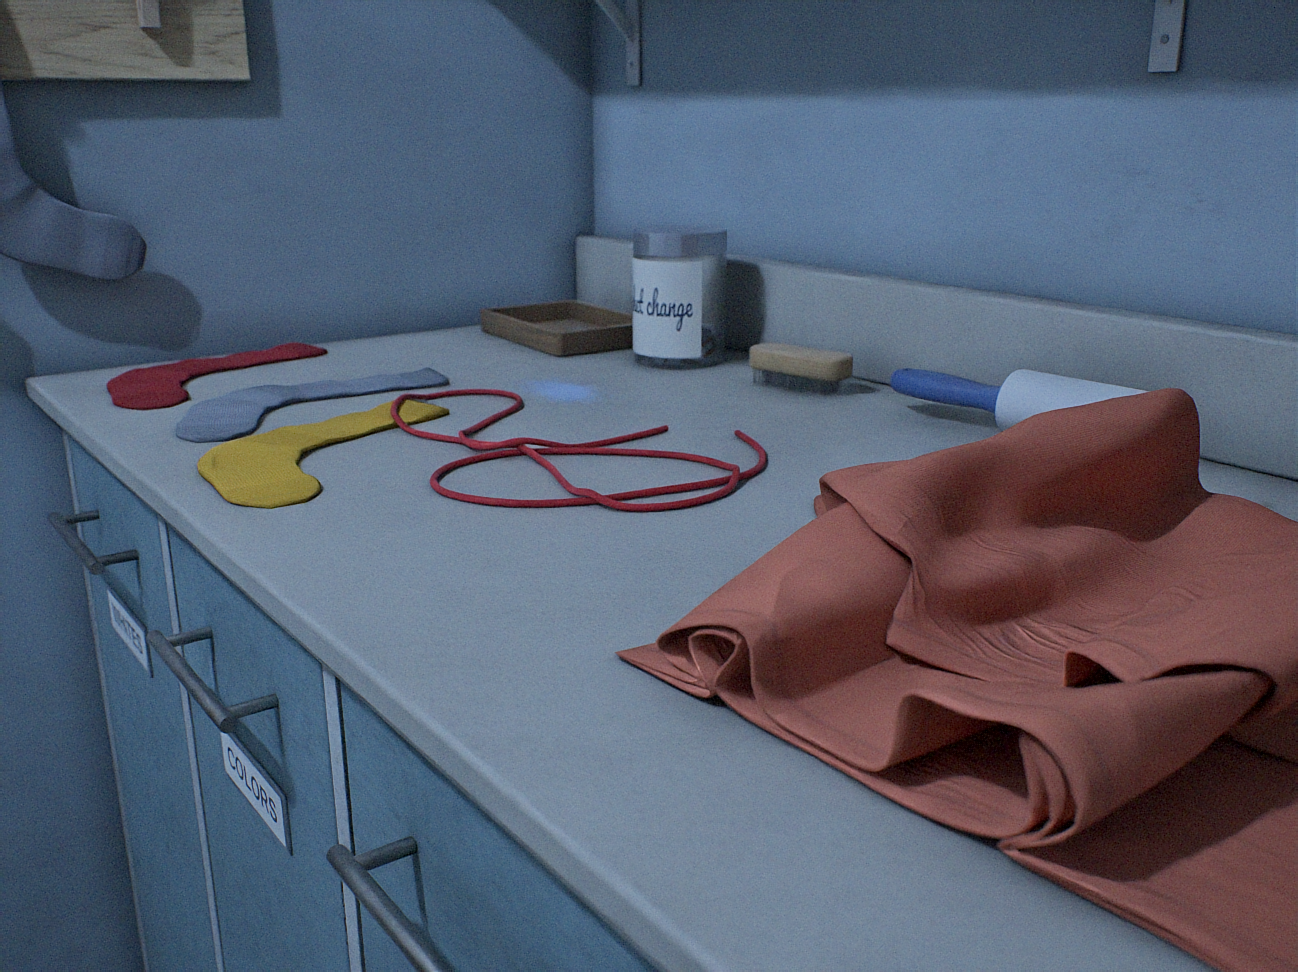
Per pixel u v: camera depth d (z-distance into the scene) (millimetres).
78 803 1270
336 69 1243
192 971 1136
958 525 587
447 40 1304
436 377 1099
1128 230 905
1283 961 351
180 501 779
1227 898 377
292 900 811
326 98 1245
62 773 1253
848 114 1108
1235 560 558
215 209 1207
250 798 842
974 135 1001
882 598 529
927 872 400
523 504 761
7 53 1060
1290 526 652
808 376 1047
